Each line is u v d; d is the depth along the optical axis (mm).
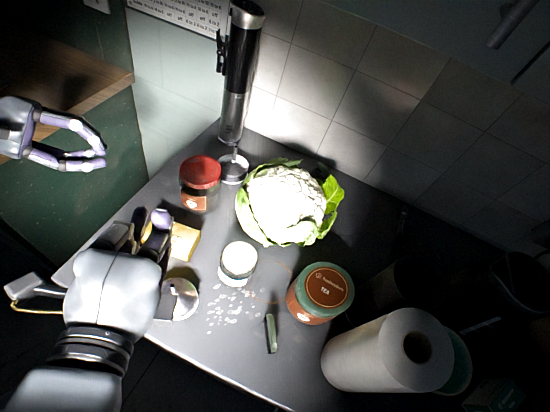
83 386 188
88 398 184
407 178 771
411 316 392
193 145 784
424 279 520
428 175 737
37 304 1200
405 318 388
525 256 517
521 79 250
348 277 550
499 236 779
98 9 736
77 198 963
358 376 409
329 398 497
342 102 688
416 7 245
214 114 897
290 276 627
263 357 518
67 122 488
